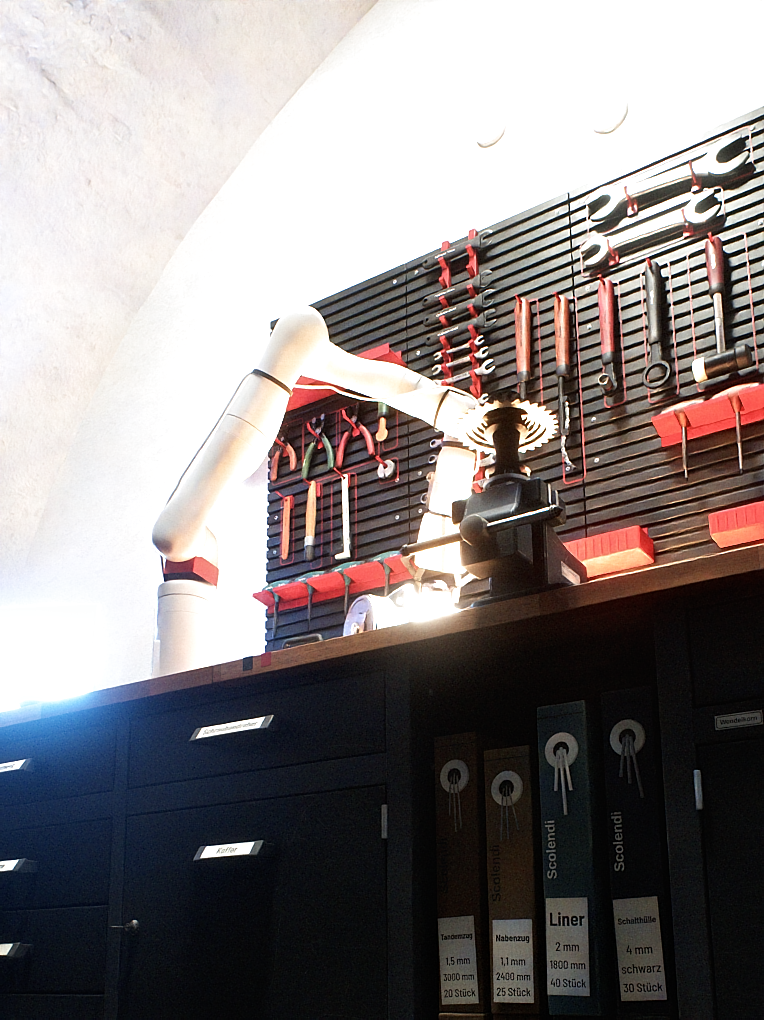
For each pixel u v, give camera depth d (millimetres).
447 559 1800
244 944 1353
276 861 1347
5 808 1669
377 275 2320
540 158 2167
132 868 1489
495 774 1217
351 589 2197
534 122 2191
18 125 2336
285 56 2537
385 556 2117
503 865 1191
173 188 2651
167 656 1589
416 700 1289
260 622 2373
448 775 1261
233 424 1641
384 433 2181
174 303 2741
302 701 1370
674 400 1874
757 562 1037
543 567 1193
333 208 2479
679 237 1923
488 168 2238
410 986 1205
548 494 1170
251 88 2560
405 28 2449
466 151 2280
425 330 2218
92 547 2749
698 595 1097
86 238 2597
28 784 1649
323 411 2339
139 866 1482
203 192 2700
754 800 1030
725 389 1831
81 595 2740
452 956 1214
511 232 2137
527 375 2010
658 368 1901
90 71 2351
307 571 2286
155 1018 1416
